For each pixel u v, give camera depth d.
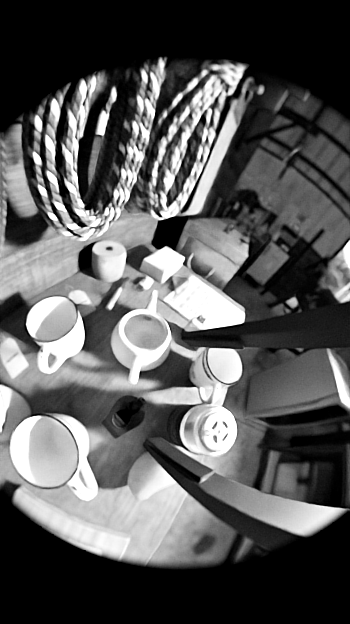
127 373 0.263
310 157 1.179
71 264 0.319
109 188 0.141
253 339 0.052
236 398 1.151
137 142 0.096
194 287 0.525
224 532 0.344
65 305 0.206
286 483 0.493
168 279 0.498
